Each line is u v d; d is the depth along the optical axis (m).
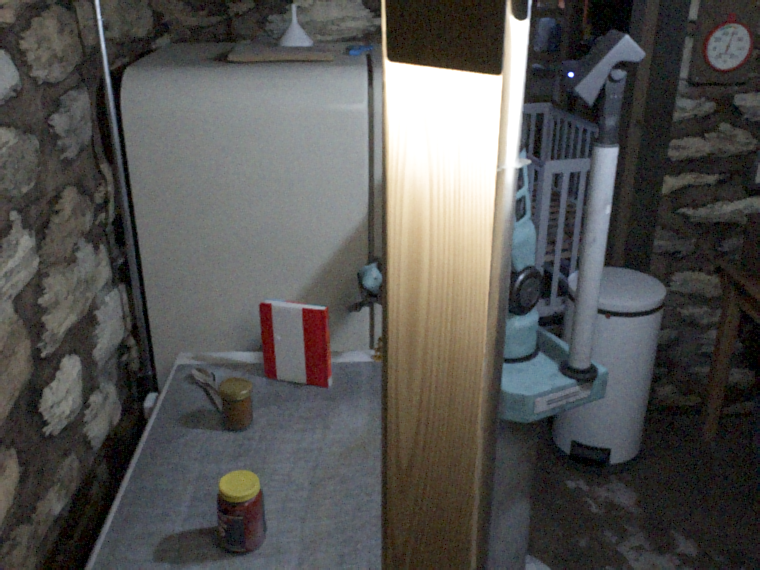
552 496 2.767
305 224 1.952
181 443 1.615
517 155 0.645
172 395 1.787
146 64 1.913
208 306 2.038
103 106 1.931
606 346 2.717
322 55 1.951
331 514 1.413
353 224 1.956
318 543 1.345
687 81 2.674
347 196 1.925
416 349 0.674
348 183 1.912
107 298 1.920
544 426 3.169
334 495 1.462
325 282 2.019
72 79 1.713
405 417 0.702
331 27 2.563
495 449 0.766
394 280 0.646
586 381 1.783
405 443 0.714
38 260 1.472
